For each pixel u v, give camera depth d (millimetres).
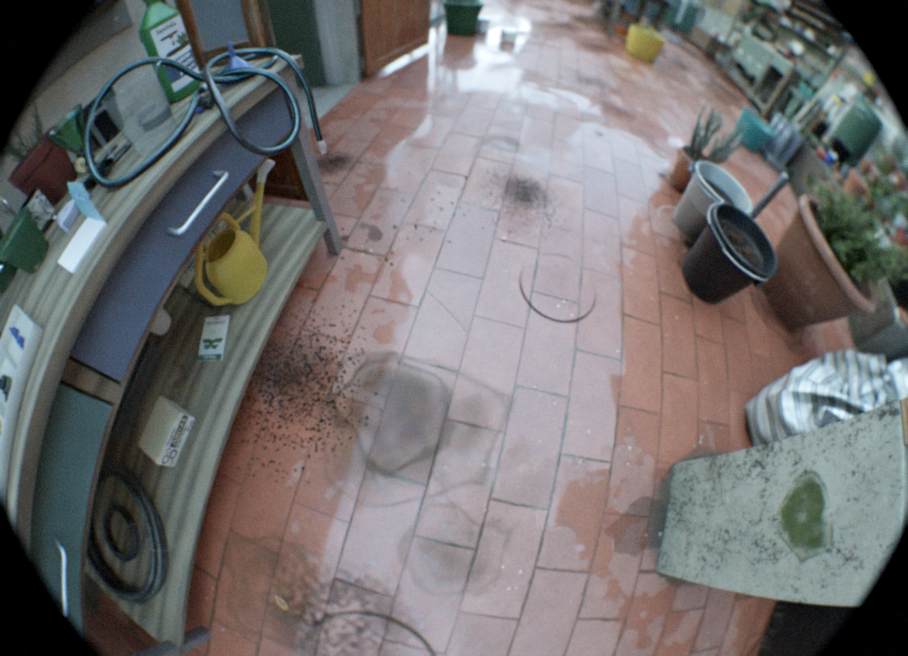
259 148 402
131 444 522
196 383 611
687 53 3155
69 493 191
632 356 883
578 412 805
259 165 506
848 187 1039
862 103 894
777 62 1823
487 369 840
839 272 615
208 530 591
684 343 915
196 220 396
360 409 773
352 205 1053
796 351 947
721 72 3092
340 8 1063
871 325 878
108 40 251
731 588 370
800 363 923
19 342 156
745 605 535
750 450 493
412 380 814
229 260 603
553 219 1086
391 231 1011
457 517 681
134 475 472
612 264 1022
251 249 656
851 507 204
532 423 787
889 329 747
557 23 2549
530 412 799
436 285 936
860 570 128
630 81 1874
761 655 402
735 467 520
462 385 818
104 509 430
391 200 1072
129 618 386
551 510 697
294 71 430
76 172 298
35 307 190
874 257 547
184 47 313
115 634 295
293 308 875
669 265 1050
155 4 203
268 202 1050
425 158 1184
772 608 506
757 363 905
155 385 594
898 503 116
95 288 230
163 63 252
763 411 742
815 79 1507
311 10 1043
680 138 1535
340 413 764
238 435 710
